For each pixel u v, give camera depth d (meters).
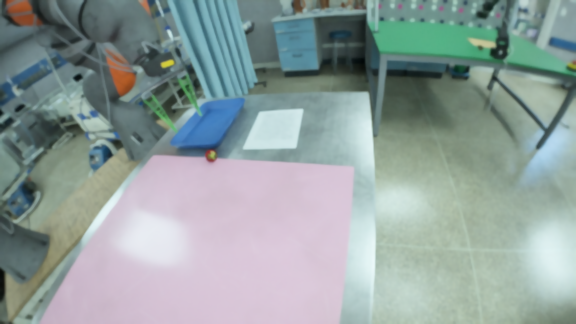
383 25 1.929
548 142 1.436
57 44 0.452
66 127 4.262
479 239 1.072
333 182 0.494
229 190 0.531
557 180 1.156
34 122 3.198
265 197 0.497
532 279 0.806
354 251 0.376
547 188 1.143
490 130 1.701
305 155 0.579
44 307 0.343
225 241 0.431
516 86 2.208
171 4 1.198
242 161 0.601
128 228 0.493
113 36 0.350
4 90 2.672
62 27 0.434
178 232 0.464
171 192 0.562
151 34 0.403
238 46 2.036
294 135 0.649
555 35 1.748
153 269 0.403
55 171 2.701
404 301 0.961
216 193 0.531
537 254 0.883
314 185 0.498
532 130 1.589
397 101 2.265
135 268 0.408
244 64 2.181
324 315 0.305
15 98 2.940
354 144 0.578
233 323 0.315
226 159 0.619
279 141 0.640
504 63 1.078
